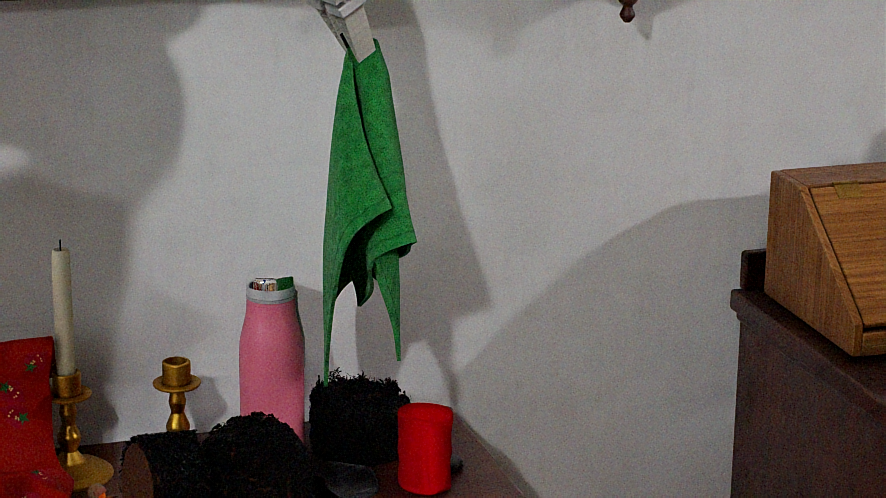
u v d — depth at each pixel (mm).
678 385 2667
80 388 2322
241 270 2448
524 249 2547
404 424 2298
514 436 2619
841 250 2436
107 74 2334
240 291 2456
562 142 2520
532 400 2612
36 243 2367
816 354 2418
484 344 2569
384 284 2252
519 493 2323
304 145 2426
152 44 2338
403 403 2406
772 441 2580
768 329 2532
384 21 2410
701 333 2654
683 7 2514
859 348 2387
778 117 2595
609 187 2556
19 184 2341
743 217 2622
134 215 2391
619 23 2496
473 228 2519
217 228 2424
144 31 2331
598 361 2623
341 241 2172
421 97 2450
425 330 2540
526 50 2471
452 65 2450
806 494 2503
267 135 2409
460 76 2457
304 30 2385
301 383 2365
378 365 2536
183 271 2428
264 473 2200
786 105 2593
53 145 2339
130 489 2181
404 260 2505
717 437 2707
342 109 2193
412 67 2436
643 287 2610
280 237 2450
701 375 2672
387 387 2435
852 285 2408
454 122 2471
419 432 2288
